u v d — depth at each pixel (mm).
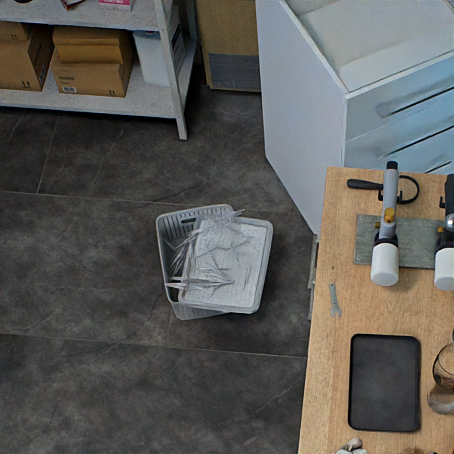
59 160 3460
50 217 3339
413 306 2123
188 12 3437
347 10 2796
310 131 2854
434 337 2086
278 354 3081
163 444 2931
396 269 2059
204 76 3657
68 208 3358
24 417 2973
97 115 3563
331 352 2067
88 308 3162
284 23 2657
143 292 3192
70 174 3430
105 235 3303
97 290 3196
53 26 3589
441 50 2538
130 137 3512
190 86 3632
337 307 2119
